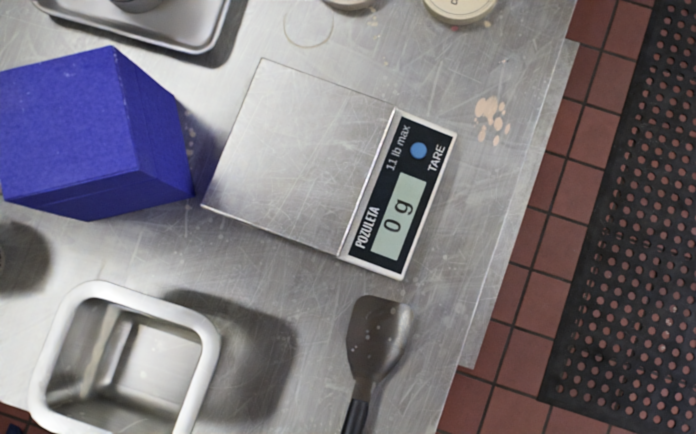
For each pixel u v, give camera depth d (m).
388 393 0.747
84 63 0.627
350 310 0.756
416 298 0.757
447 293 0.758
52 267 0.763
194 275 0.761
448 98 0.780
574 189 1.695
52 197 0.640
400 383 0.748
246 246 0.764
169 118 0.743
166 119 0.731
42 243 0.765
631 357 1.649
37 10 0.792
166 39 0.777
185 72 0.784
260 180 0.725
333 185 0.725
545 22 0.788
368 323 0.749
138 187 0.676
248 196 0.724
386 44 0.786
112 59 0.627
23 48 0.788
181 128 0.778
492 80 0.781
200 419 0.745
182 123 0.778
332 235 0.719
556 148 1.706
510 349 1.657
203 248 0.764
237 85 0.782
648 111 1.708
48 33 0.789
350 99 0.734
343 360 0.751
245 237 0.765
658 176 1.692
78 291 0.661
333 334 0.754
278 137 0.730
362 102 0.733
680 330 1.655
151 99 0.699
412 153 0.740
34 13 0.792
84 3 0.790
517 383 1.649
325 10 0.791
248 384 0.749
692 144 1.700
